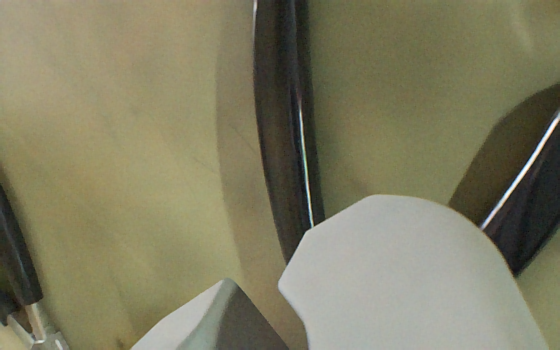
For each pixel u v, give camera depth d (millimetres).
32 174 229
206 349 93
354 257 75
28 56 201
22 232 250
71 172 214
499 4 108
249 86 155
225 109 163
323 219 155
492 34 112
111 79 183
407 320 54
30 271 250
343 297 66
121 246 215
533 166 111
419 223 71
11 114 221
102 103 190
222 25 151
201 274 197
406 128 134
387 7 123
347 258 77
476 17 112
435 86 125
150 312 221
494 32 111
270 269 179
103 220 215
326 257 84
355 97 138
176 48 163
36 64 200
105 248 221
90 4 174
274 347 117
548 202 111
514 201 116
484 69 116
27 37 197
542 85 110
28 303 254
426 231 67
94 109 193
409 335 52
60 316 260
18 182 236
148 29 166
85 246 228
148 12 163
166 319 116
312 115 143
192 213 188
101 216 215
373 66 132
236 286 118
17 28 198
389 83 132
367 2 125
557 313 129
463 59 118
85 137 202
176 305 211
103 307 238
